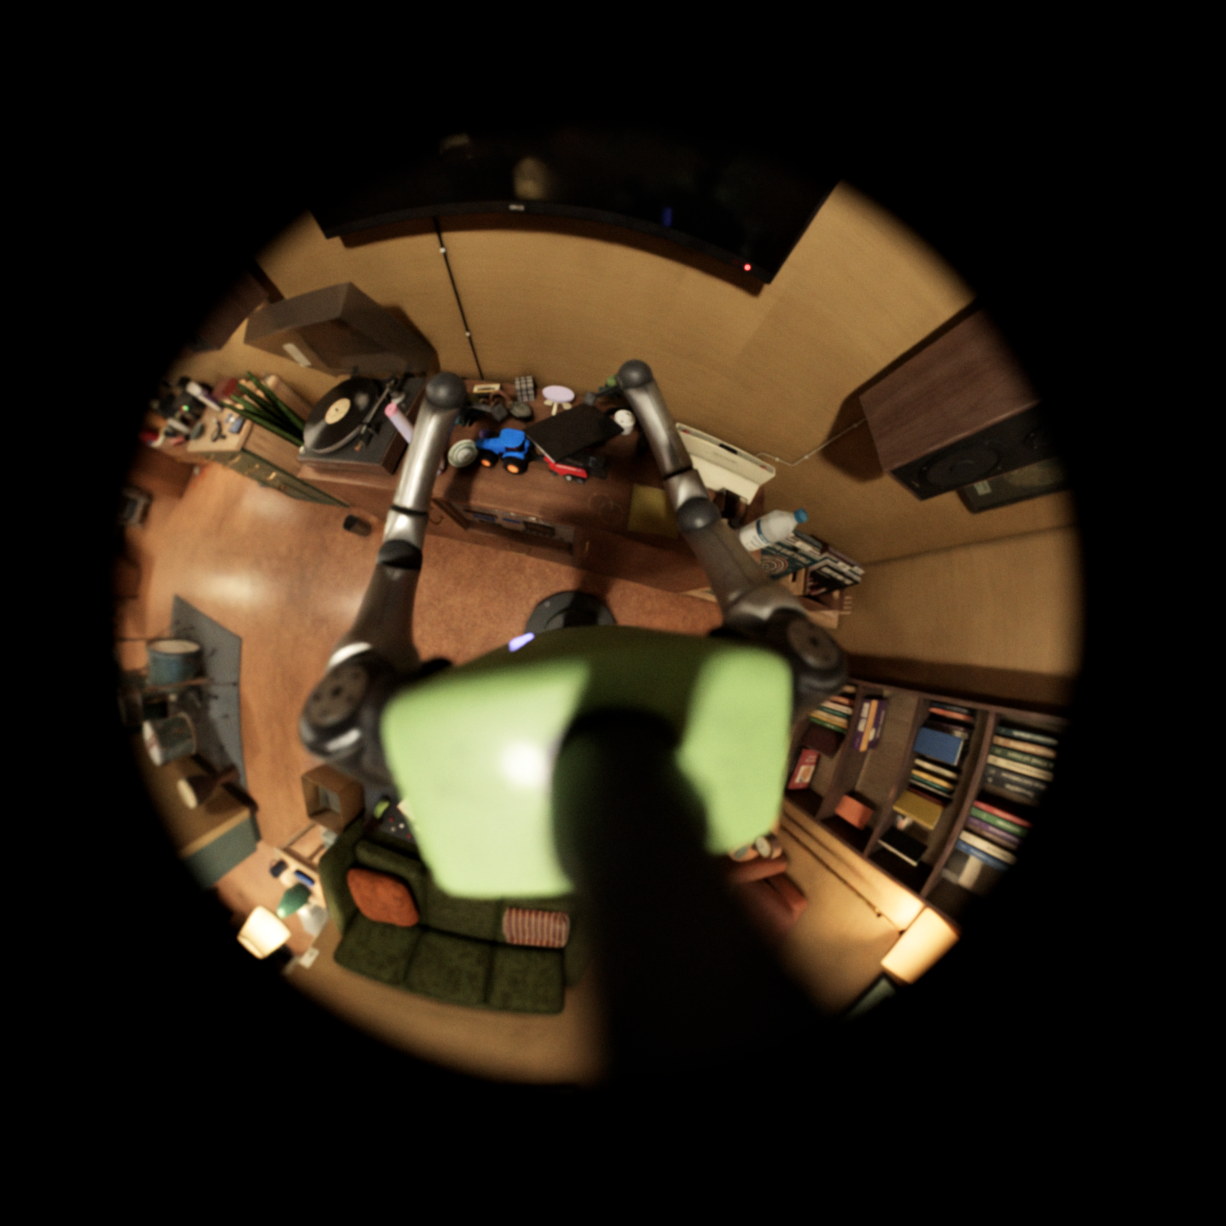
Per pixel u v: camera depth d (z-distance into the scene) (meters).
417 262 0.253
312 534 1.222
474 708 0.113
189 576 0.930
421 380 0.544
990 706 0.311
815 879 0.767
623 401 0.690
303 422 0.560
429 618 1.333
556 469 0.610
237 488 1.075
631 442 0.698
